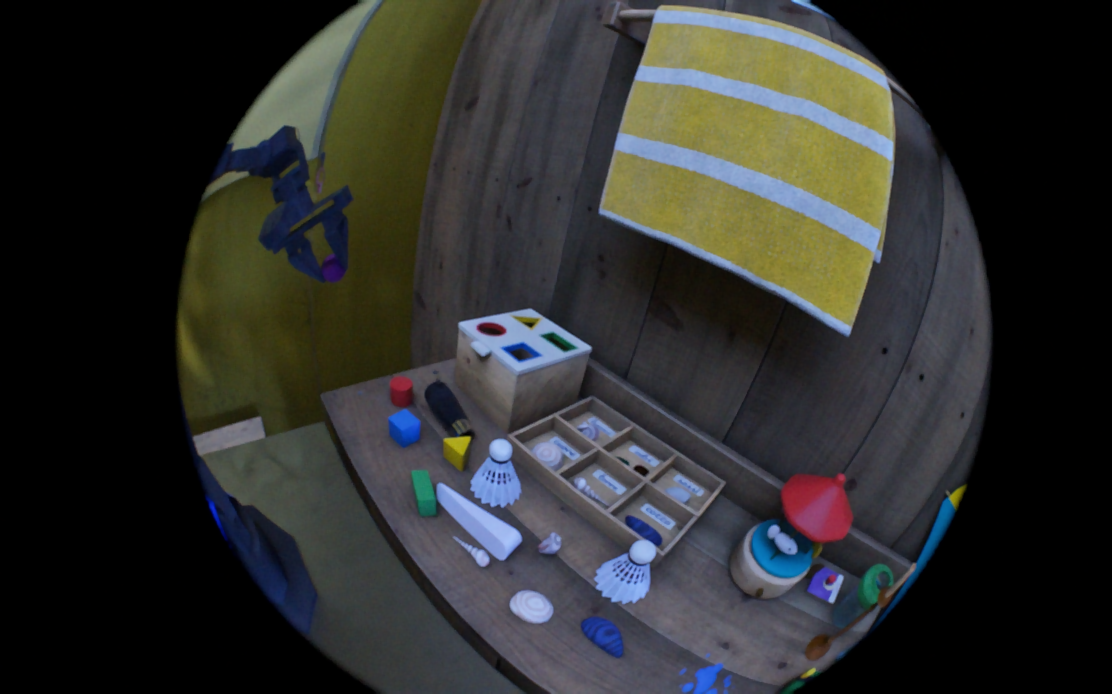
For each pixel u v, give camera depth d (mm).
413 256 1147
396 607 295
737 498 540
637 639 321
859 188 293
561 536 443
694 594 387
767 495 505
